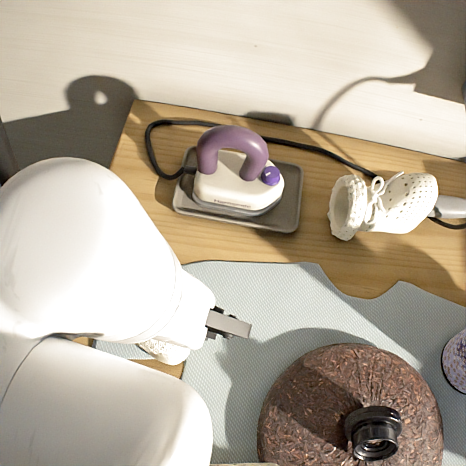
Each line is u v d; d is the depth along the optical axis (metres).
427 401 0.525
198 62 0.662
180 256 0.613
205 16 0.598
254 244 0.630
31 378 0.192
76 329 0.212
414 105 0.663
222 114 0.730
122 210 0.208
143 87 0.714
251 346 0.563
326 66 0.635
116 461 0.178
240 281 0.601
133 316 0.245
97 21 0.623
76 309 0.199
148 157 0.681
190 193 0.654
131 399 0.193
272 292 0.598
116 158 0.676
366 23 0.569
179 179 0.653
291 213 0.652
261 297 0.593
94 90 0.732
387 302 0.603
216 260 0.613
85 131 0.814
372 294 0.610
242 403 0.531
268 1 0.567
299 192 0.660
